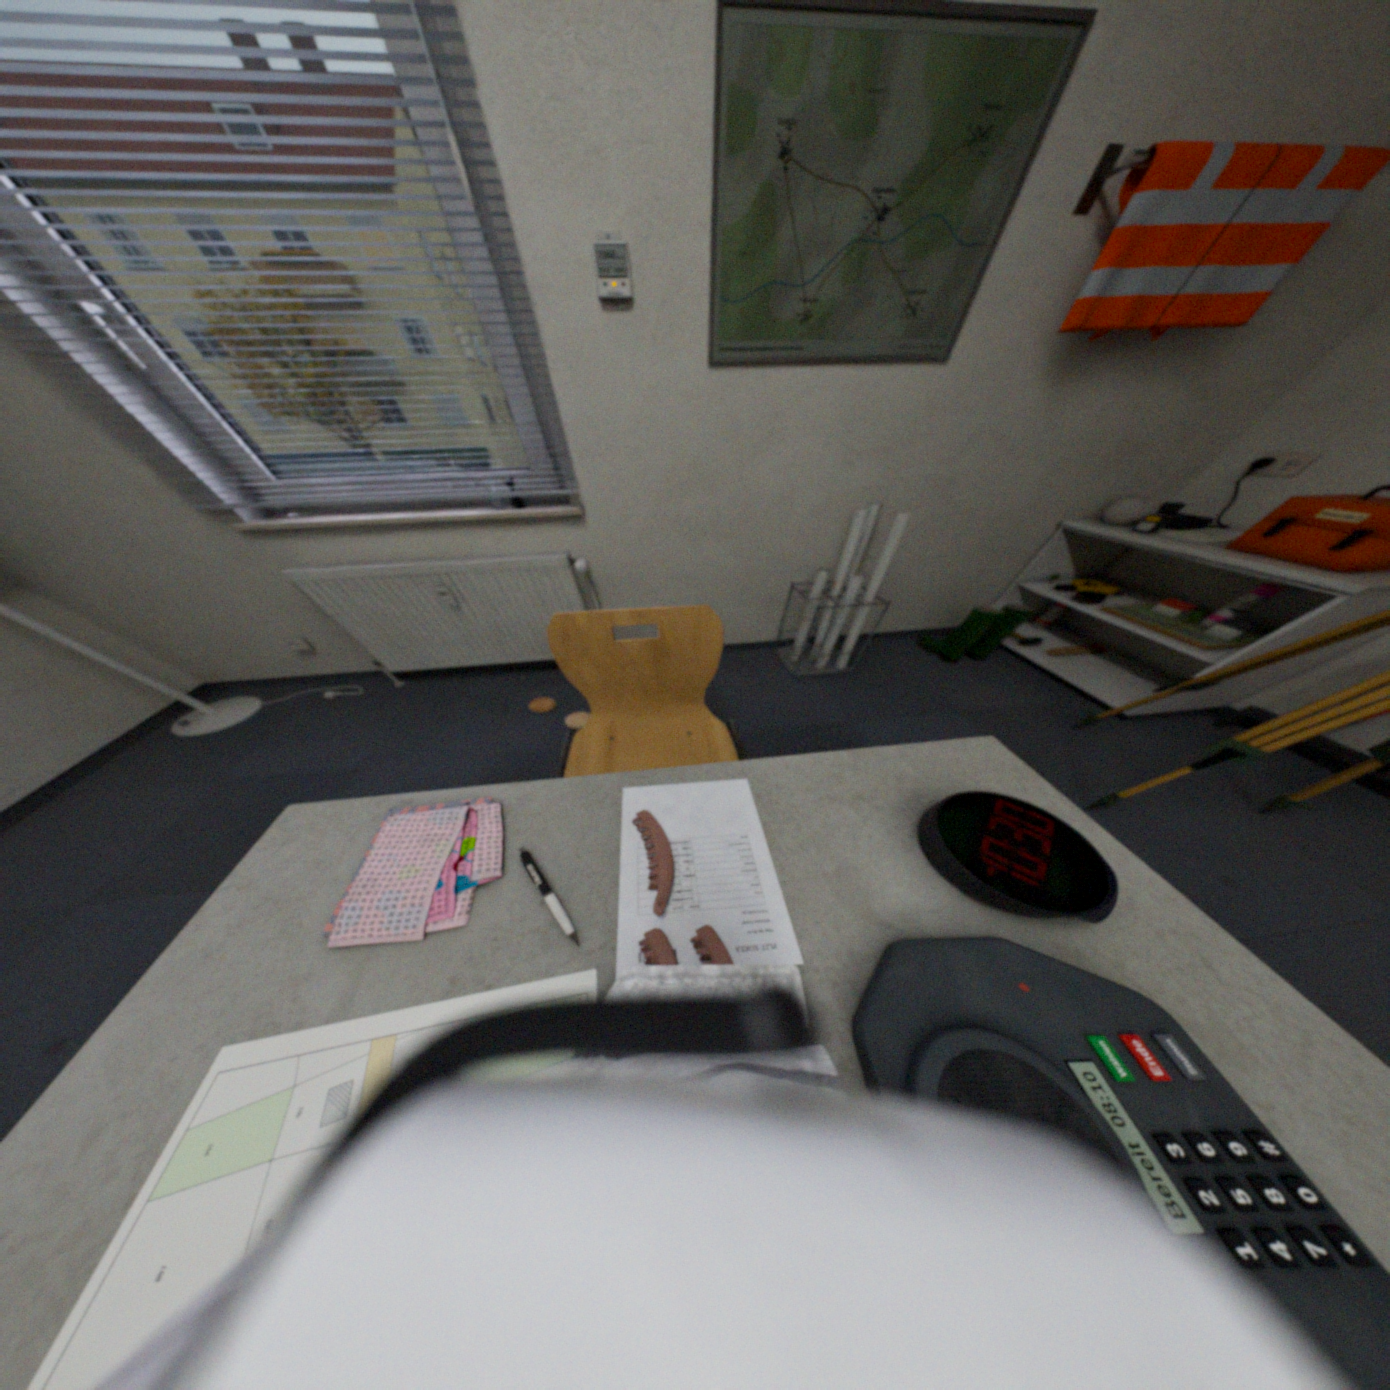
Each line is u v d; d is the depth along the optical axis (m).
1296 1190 0.200
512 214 0.761
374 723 1.554
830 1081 0.151
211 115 0.616
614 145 0.710
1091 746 1.352
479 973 0.312
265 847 0.411
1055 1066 0.242
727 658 1.907
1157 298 0.909
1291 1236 0.190
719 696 1.648
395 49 0.658
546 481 1.271
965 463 1.289
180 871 1.049
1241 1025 0.275
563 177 0.732
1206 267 0.868
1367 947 0.837
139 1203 0.222
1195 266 0.866
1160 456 1.347
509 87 0.652
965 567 1.679
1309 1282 0.181
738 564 1.529
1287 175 0.768
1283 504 1.050
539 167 0.720
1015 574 1.749
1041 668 1.733
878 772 0.476
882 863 0.380
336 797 1.247
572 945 0.327
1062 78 0.699
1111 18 0.661
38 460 1.002
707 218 0.793
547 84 0.653
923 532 1.501
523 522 1.287
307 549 1.281
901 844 0.396
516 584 1.361
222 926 0.346
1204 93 0.735
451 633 1.517
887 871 0.373
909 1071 0.240
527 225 0.775
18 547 1.174
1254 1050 0.264
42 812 1.226
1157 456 1.346
